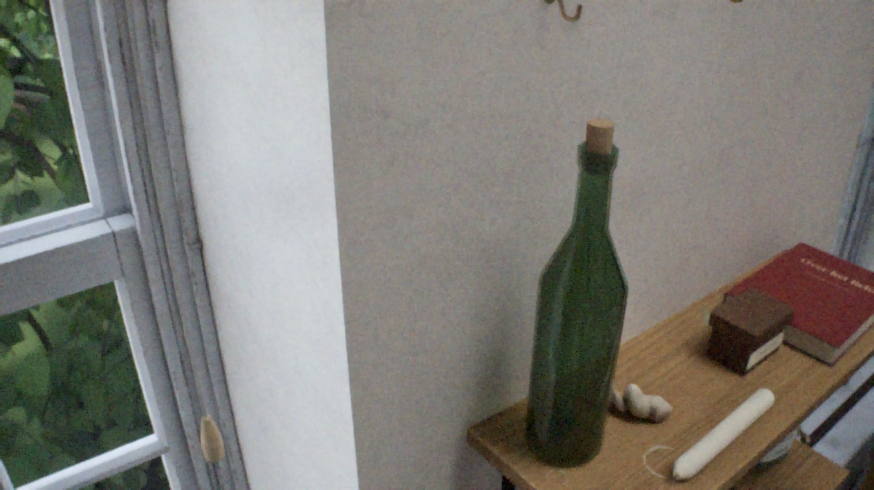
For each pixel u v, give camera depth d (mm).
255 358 745
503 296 625
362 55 445
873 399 2011
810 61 828
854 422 1925
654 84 644
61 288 763
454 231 557
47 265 744
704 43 670
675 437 654
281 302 622
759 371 740
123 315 852
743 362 727
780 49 769
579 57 568
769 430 659
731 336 726
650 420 675
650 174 696
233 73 564
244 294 709
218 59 585
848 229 2298
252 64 526
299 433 695
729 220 842
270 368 709
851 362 751
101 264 784
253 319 708
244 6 510
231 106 589
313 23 429
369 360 554
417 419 618
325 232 501
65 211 806
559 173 608
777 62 776
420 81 481
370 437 589
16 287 730
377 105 467
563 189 620
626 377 735
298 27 447
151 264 798
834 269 881
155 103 717
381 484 623
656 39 621
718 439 623
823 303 809
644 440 651
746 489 970
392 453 615
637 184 688
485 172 553
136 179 749
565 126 590
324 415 616
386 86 466
